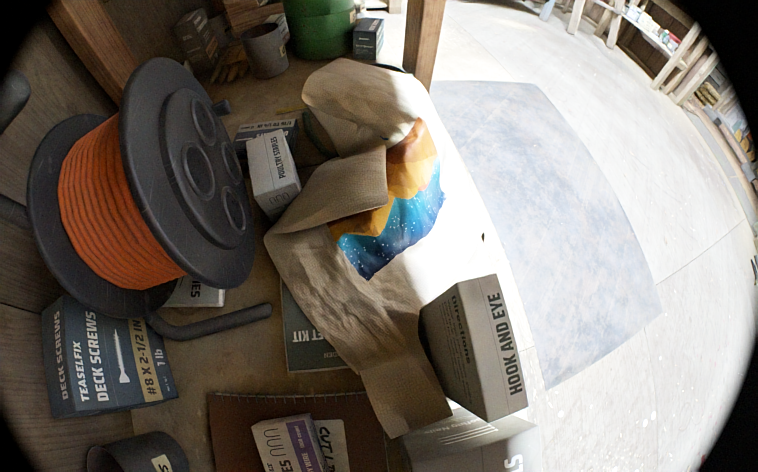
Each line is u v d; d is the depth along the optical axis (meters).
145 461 0.153
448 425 0.191
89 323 0.159
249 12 0.474
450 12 1.002
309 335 0.261
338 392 0.249
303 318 0.268
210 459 0.212
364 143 0.295
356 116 0.287
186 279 0.285
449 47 0.815
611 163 0.596
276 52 0.414
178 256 0.129
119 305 0.159
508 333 0.137
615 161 0.601
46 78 0.149
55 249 0.103
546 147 0.600
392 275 0.283
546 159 0.583
